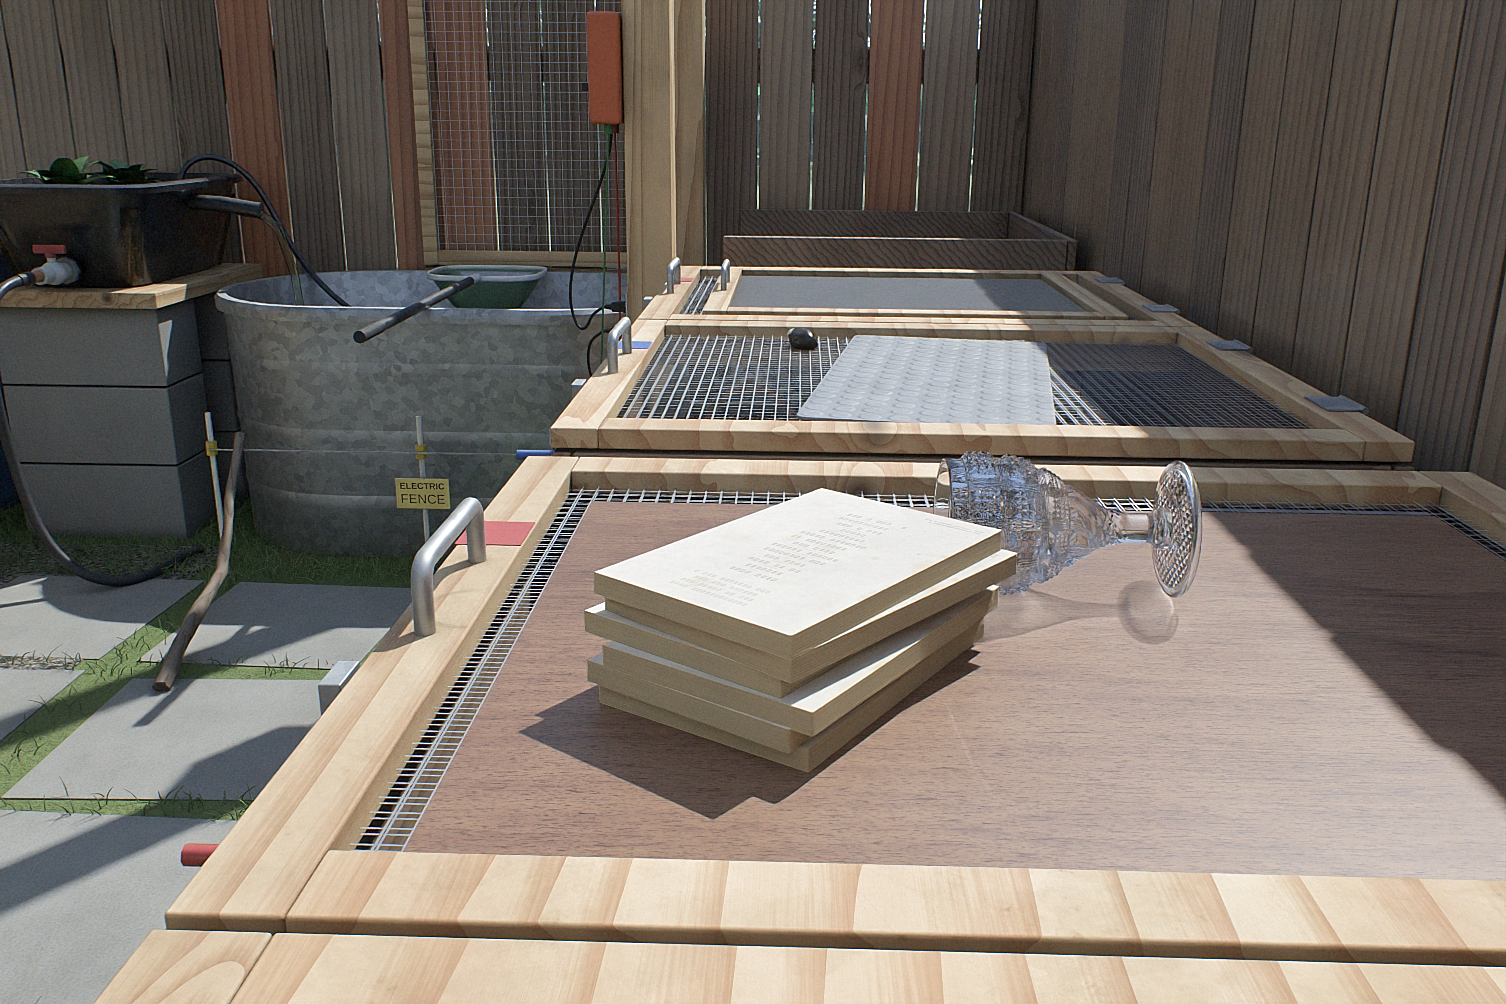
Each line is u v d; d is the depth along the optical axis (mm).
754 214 3386
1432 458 1206
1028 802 560
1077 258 2755
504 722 628
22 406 3025
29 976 1545
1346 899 475
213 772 2023
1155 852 522
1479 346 1127
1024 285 2225
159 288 2974
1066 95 2900
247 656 2452
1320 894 478
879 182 3428
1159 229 2133
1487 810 556
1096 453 1163
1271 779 581
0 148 3478
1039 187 3206
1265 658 711
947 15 3296
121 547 3055
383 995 419
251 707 2244
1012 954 443
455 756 595
